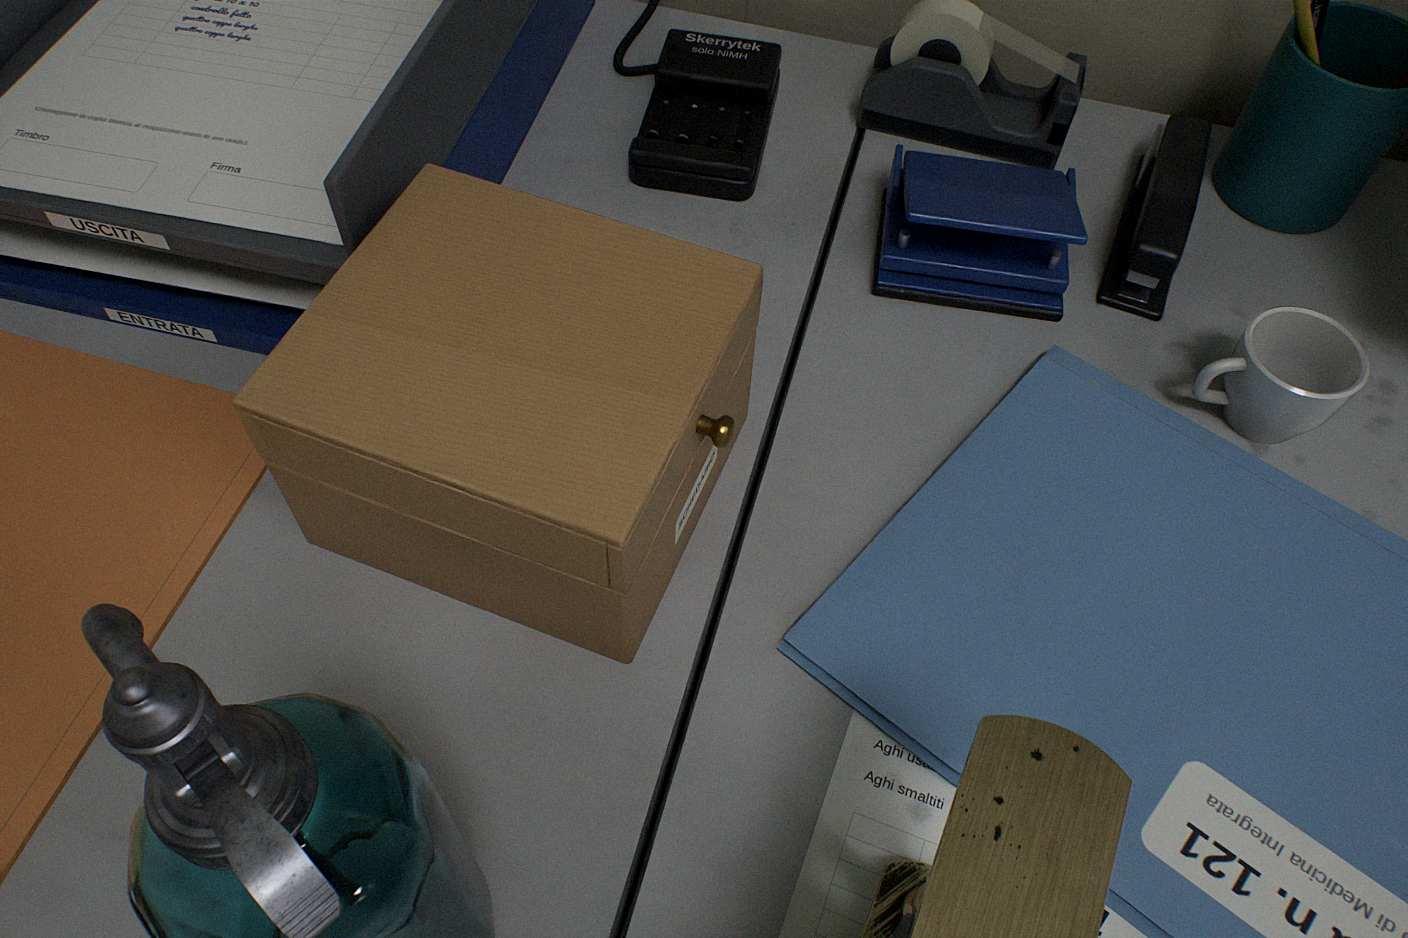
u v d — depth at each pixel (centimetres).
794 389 55.5
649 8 72.4
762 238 61.7
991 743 28.8
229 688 45.2
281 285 54.9
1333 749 43.6
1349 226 64.1
